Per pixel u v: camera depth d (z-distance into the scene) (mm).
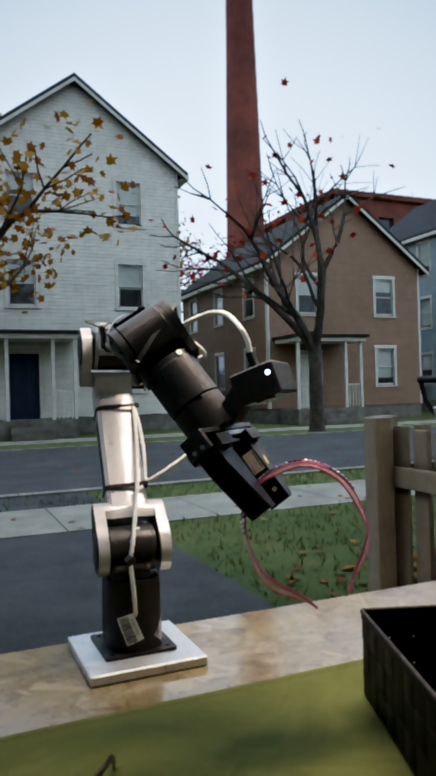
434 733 517
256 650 853
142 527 841
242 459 715
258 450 720
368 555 2914
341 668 789
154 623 828
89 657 813
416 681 551
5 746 633
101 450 904
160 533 835
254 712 687
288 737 635
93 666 786
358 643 867
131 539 816
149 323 700
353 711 683
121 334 701
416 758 559
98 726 667
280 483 701
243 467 647
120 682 769
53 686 763
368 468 2900
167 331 701
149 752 616
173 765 593
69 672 801
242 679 768
